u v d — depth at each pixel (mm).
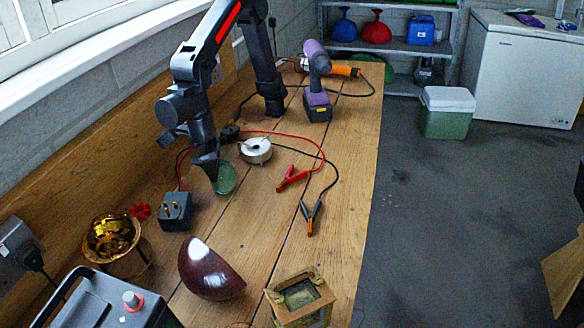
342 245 560
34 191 488
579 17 1985
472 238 1432
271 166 783
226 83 1171
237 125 964
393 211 1688
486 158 1940
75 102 615
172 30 903
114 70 712
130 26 801
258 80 900
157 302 339
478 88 2171
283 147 846
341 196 669
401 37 2776
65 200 556
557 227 1342
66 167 556
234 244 589
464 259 1339
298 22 2172
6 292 387
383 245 1504
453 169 1903
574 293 1000
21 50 587
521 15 1913
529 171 1756
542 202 1517
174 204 612
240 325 445
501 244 1357
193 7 918
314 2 2581
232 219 645
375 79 1149
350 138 848
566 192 1529
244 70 1342
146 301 340
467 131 2115
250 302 479
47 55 655
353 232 582
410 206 1699
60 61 606
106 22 816
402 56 2940
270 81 883
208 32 607
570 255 966
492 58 2010
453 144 2123
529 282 1135
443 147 2110
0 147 458
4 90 502
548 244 1273
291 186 715
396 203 1735
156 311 334
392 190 1829
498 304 1095
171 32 900
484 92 2167
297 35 2181
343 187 692
